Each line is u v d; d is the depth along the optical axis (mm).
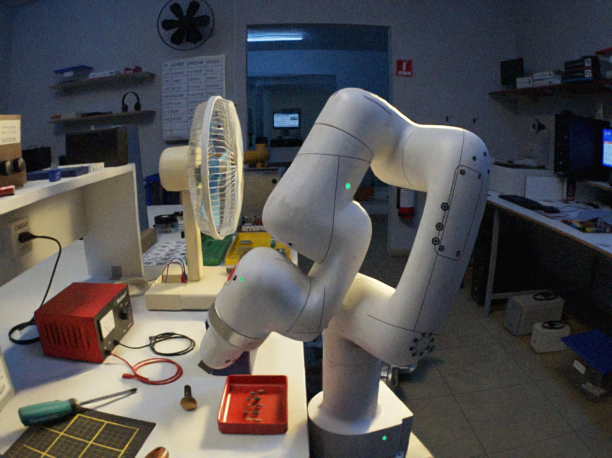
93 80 3320
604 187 2133
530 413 1598
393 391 1742
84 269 1145
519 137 3788
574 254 2938
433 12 3521
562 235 1759
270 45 7506
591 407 1531
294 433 506
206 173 763
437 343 2339
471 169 423
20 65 3441
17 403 497
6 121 564
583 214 1876
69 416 492
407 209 3772
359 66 8159
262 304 451
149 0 3397
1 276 652
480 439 1488
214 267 1049
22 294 928
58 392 549
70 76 3520
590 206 2260
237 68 3599
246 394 588
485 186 436
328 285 468
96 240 1068
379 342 447
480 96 3718
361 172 478
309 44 7490
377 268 3701
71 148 927
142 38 3484
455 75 3668
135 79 3432
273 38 6894
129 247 1075
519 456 1340
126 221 1059
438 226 421
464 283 3272
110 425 489
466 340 2348
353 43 7357
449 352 2227
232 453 464
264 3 3465
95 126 1073
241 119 3706
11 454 382
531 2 3116
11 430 432
